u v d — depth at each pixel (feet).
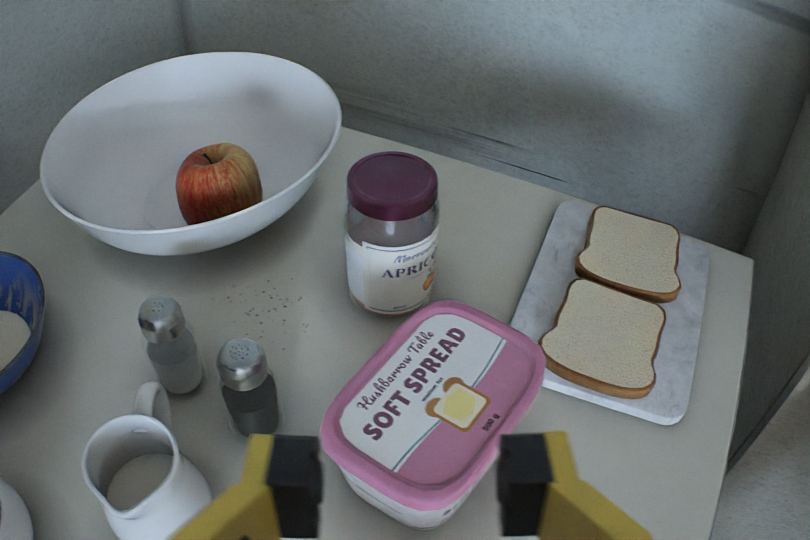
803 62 2.684
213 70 2.323
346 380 1.748
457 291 1.970
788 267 2.410
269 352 1.800
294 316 1.889
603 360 1.716
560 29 3.196
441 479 1.287
